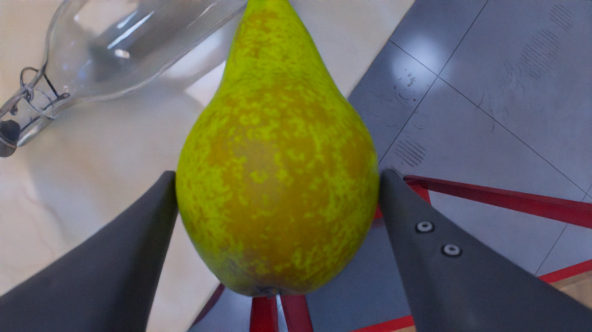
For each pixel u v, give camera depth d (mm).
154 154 313
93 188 311
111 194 312
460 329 74
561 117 1292
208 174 105
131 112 310
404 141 1261
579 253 1317
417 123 1261
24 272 310
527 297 77
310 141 103
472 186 847
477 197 808
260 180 100
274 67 121
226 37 313
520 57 1274
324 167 104
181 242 317
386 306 1020
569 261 1316
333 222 106
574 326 70
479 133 1276
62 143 308
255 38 130
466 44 1261
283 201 100
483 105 1273
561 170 1300
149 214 104
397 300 1021
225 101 113
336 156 106
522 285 80
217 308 1245
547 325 71
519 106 1281
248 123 105
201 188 106
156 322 318
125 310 81
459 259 88
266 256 103
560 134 1294
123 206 313
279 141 102
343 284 1010
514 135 1284
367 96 1248
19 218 308
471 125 1273
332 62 319
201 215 107
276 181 100
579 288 329
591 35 1288
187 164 112
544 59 1280
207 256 111
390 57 1247
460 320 75
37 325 69
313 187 102
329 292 1009
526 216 1298
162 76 311
